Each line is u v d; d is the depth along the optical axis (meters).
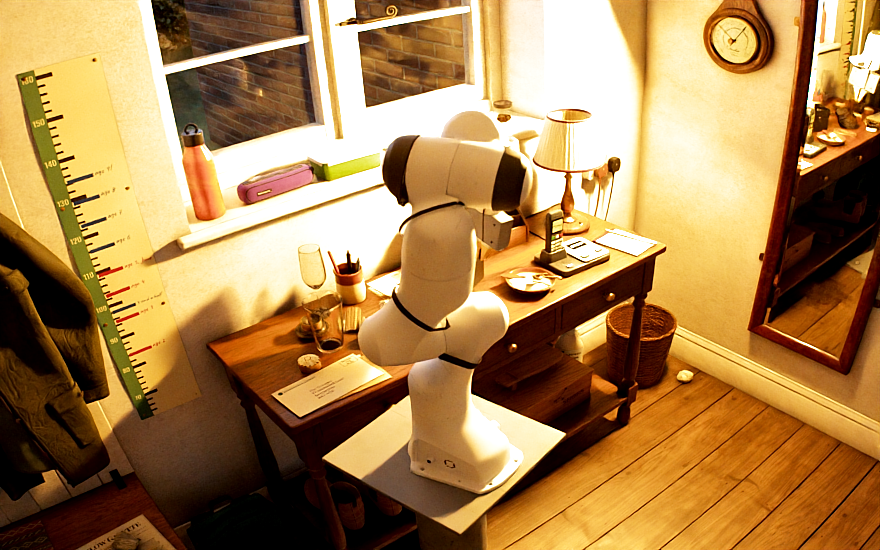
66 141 1.371
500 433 1.383
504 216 1.614
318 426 1.560
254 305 1.842
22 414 1.424
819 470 2.213
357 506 1.871
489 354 1.826
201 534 1.768
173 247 1.632
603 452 2.393
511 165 1.051
